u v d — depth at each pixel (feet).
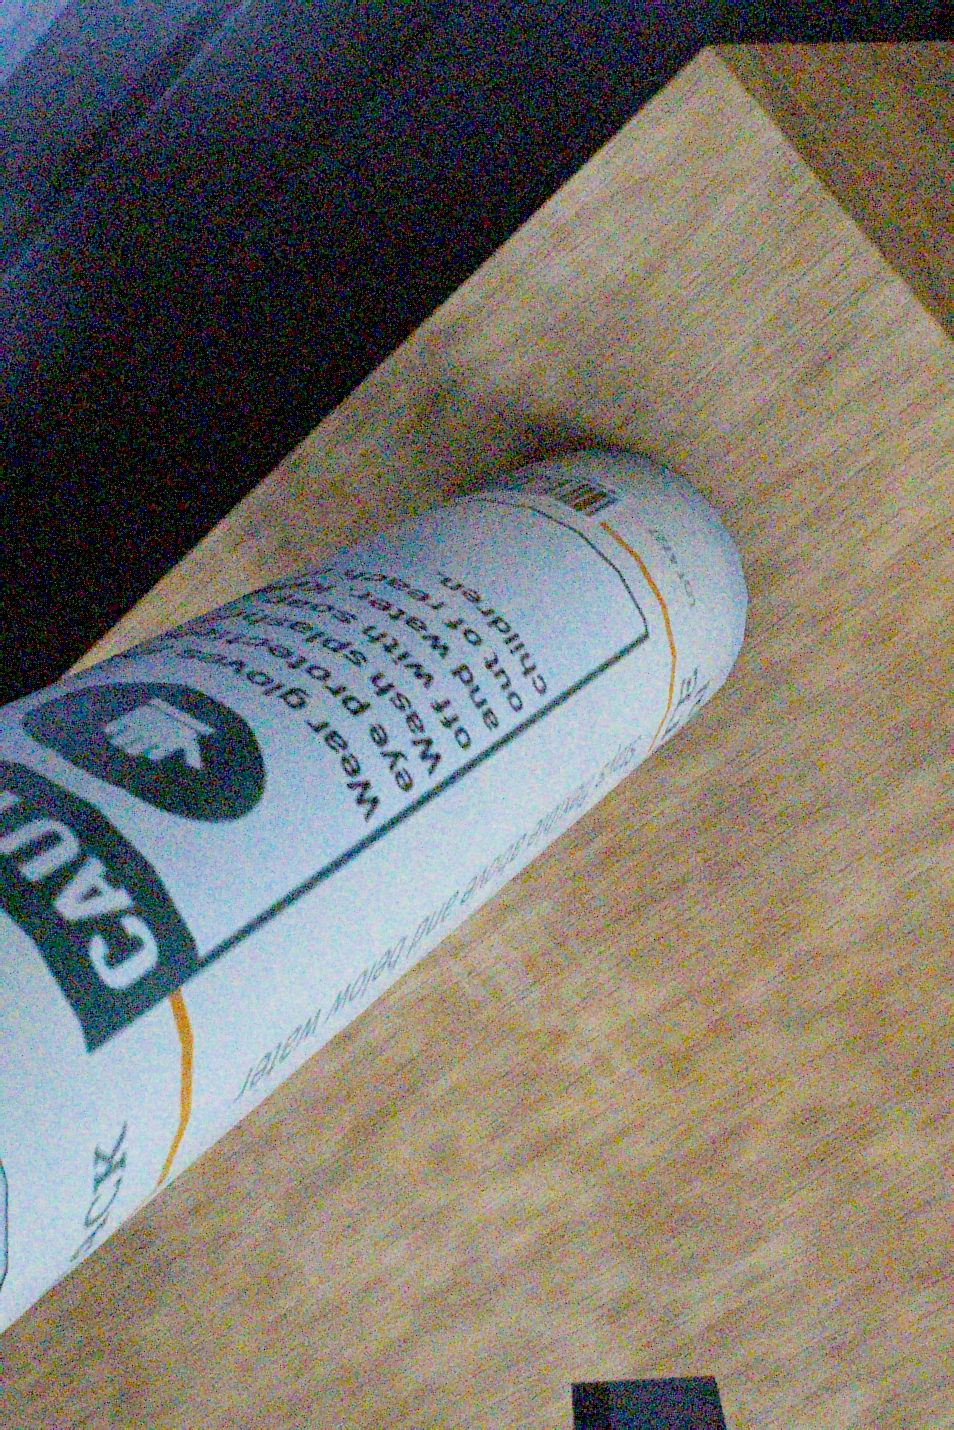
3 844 0.626
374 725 0.795
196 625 0.833
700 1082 1.258
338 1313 1.405
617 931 1.253
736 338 1.134
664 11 2.438
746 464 1.150
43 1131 0.586
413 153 2.234
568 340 1.170
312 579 0.890
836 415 1.124
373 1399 1.412
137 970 0.634
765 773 1.192
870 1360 1.262
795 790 1.187
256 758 0.733
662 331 1.149
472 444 1.208
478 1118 1.324
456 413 1.207
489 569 0.946
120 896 0.642
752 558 1.162
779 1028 1.229
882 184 1.187
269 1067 0.718
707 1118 1.262
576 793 0.959
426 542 0.959
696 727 1.200
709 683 1.136
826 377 1.121
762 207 1.111
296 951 0.712
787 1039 1.229
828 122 1.184
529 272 1.169
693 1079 1.259
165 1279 1.454
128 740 0.704
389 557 0.931
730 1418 1.310
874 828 1.175
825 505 1.139
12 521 2.288
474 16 1.993
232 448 2.698
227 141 1.826
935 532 1.120
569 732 0.932
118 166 1.705
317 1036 0.755
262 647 0.799
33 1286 0.605
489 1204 1.337
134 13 1.487
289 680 0.783
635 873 1.238
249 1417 1.457
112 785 0.676
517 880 1.270
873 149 1.223
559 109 2.487
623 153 1.132
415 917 0.803
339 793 0.757
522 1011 1.292
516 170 2.592
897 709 1.153
